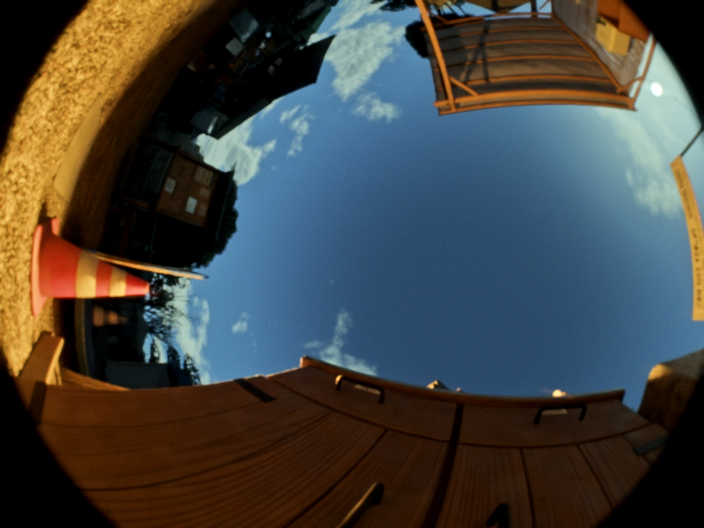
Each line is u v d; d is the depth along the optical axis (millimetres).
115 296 1754
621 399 168
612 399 186
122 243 1886
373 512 116
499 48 1685
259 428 246
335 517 106
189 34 773
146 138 2246
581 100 1104
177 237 18191
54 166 153
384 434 281
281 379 456
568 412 229
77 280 277
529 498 83
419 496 137
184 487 83
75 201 403
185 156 2982
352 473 182
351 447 240
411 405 390
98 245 1433
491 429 261
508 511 63
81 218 557
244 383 383
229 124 4374
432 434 275
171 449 127
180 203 3023
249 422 254
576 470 82
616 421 115
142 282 524
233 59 2753
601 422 142
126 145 1256
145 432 126
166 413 188
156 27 268
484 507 96
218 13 946
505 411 314
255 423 256
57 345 168
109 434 79
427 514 116
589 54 883
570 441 146
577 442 135
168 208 2820
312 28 4065
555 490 72
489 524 68
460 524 82
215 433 198
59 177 196
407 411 363
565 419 211
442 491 152
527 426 238
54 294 198
